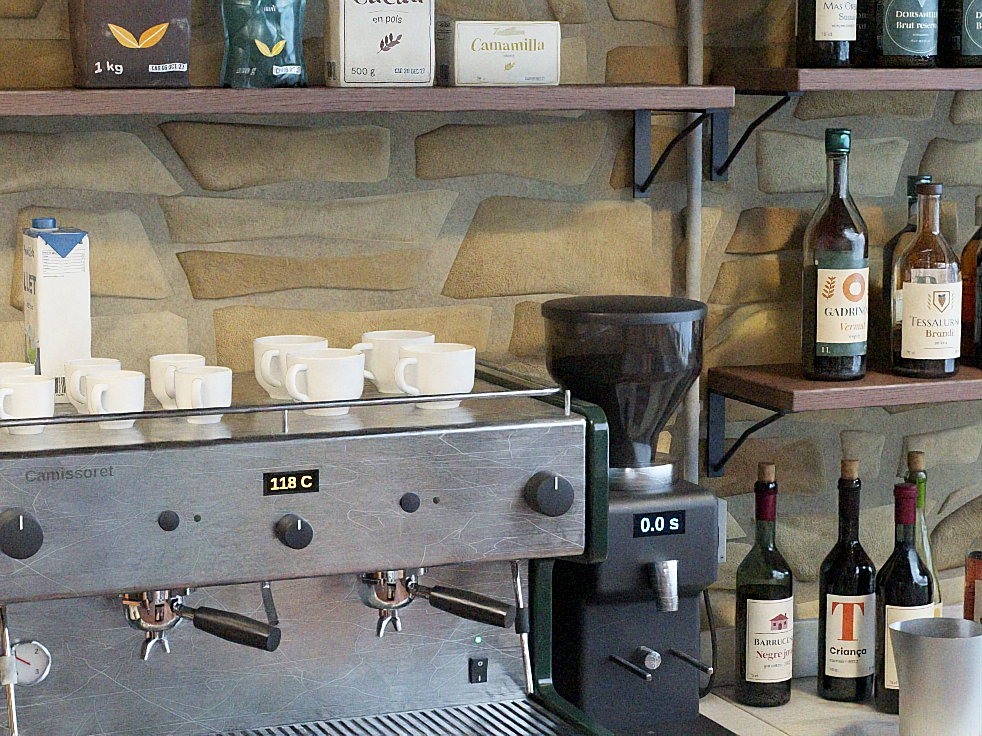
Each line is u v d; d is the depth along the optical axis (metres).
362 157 2.944
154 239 2.869
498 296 3.048
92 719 2.538
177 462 2.373
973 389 3.032
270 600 2.516
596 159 3.073
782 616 3.086
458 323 3.027
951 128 3.272
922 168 3.257
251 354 2.929
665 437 3.155
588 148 3.061
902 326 3.044
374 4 2.709
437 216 3.001
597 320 2.804
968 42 3.026
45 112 2.544
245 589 2.585
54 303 2.608
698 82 3.074
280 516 2.421
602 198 3.086
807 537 3.251
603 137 3.073
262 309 2.927
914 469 3.169
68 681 2.523
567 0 3.019
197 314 2.901
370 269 2.967
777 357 3.197
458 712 2.695
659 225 3.122
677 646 2.916
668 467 2.879
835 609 3.109
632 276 3.108
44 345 2.610
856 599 3.102
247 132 2.886
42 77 2.782
